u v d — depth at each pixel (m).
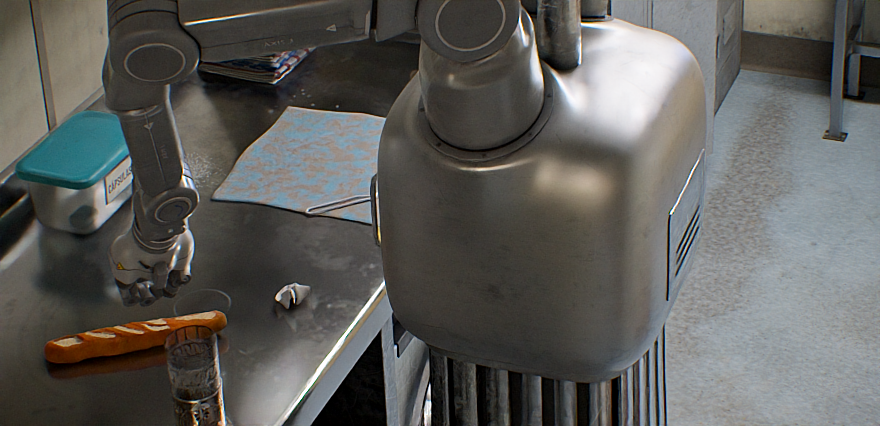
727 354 4.082
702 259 4.417
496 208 2.034
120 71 1.918
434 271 2.111
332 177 2.839
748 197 4.650
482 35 1.918
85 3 2.940
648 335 2.102
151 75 1.925
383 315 2.574
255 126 2.998
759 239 4.479
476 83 1.953
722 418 3.888
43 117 2.873
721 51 4.995
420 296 2.136
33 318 2.552
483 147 2.011
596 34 2.178
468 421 2.242
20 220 2.783
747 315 4.206
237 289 2.586
